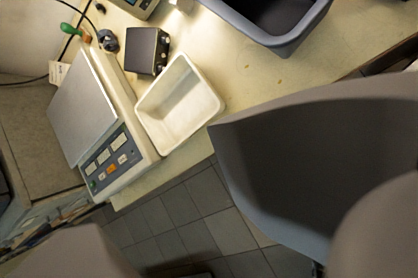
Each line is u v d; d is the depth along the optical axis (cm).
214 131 8.4
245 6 29.7
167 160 43.1
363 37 23.6
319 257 7.6
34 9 48.0
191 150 39.4
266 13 28.4
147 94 36.4
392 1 22.0
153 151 38.5
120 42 45.5
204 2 19.1
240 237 125.8
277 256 114.7
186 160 40.4
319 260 7.7
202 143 37.8
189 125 38.3
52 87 66.2
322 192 5.8
